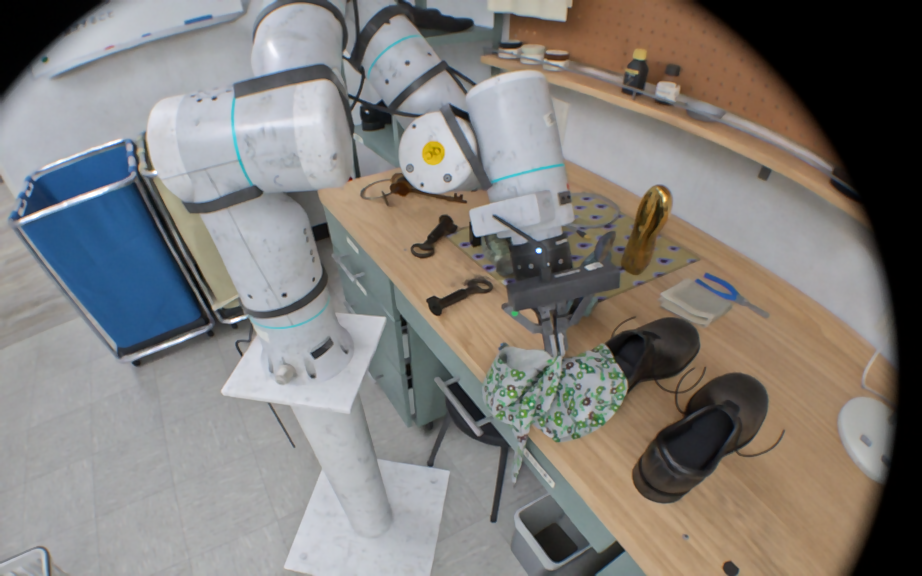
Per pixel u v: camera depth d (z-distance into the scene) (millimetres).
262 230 489
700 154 817
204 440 1654
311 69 392
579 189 1116
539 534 1307
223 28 1591
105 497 1512
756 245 796
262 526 1407
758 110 645
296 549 1336
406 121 606
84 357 2037
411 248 957
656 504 545
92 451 1655
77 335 2159
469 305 833
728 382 607
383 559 1298
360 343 739
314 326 622
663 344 636
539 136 461
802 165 589
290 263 530
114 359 2007
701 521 523
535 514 1173
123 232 1471
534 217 468
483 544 1316
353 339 746
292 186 448
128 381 1900
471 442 1560
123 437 1691
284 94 386
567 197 499
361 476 1009
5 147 1493
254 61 439
